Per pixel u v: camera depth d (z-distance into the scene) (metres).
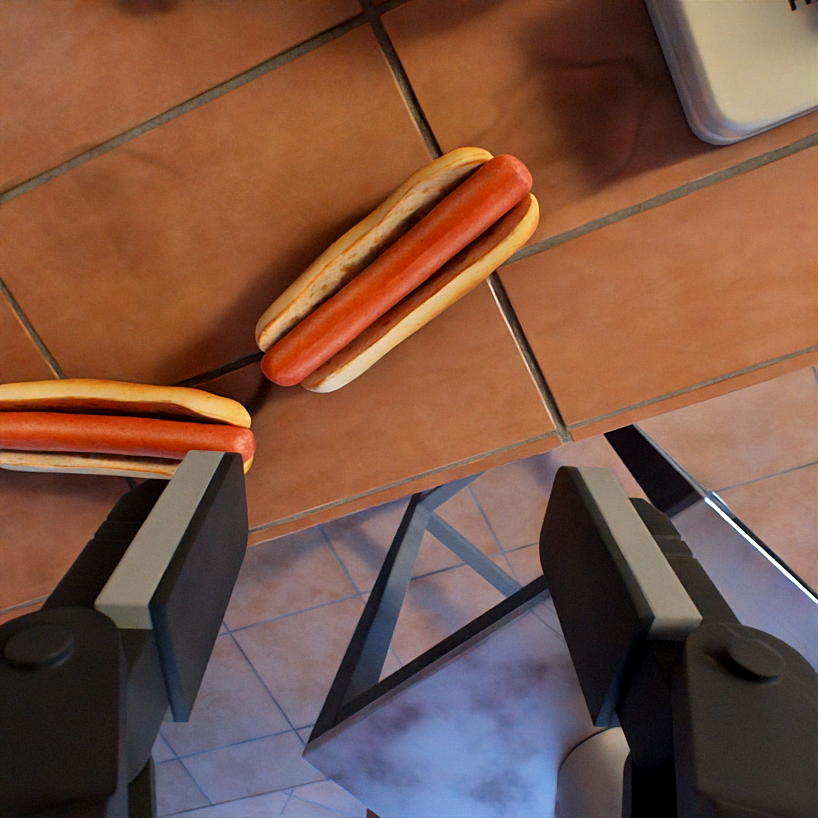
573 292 0.263
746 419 1.151
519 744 0.479
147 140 0.262
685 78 0.221
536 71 0.239
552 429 0.283
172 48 0.249
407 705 0.478
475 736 0.481
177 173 0.265
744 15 0.204
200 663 0.079
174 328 0.286
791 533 1.211
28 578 0.340
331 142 0.254
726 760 0.051
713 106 0.213
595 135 0.244
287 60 0.248
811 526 1.203
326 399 0.289
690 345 0.265
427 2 0.235
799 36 0.204
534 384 0.277
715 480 1.194
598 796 0.431
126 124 0.260
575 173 0.249
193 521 0.076
